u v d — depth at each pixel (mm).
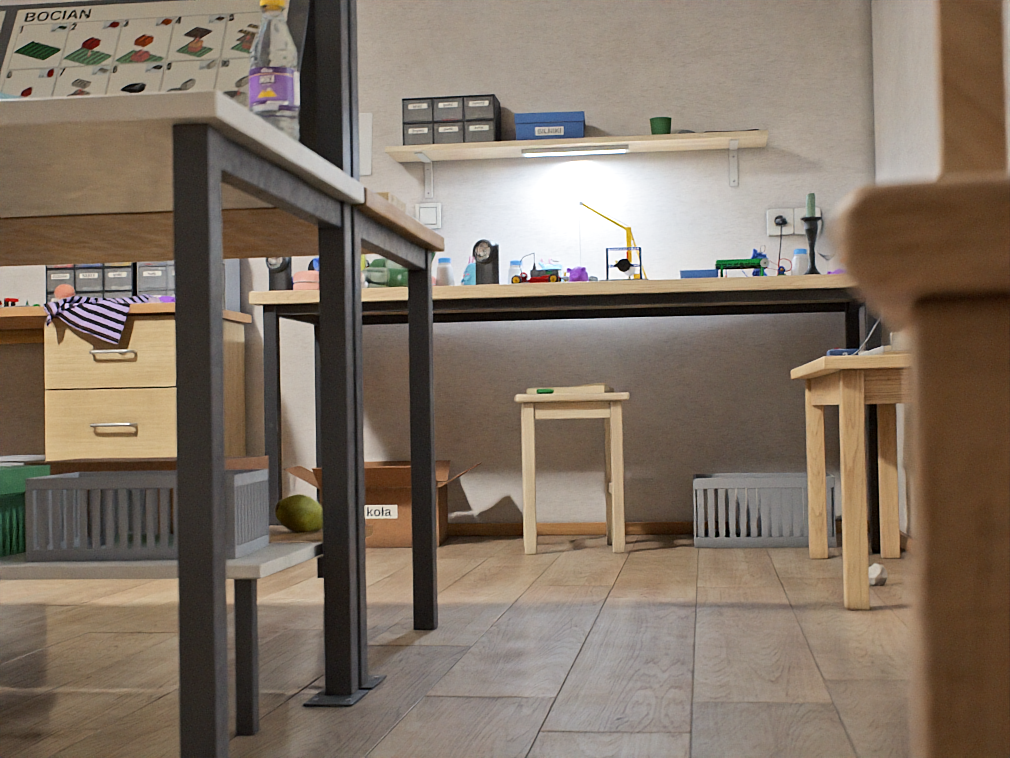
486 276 4102
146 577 1834
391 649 2484
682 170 4657
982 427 295
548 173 4715
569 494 4680
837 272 4304
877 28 4440
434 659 2375
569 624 2727
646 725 1847
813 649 2398
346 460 2069
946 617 296
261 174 1705
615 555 3992
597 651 2418
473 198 4746
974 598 294
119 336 4236
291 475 4804
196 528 1500
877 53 4454
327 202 2005
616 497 4059
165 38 2101
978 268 278
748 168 4630
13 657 2467
